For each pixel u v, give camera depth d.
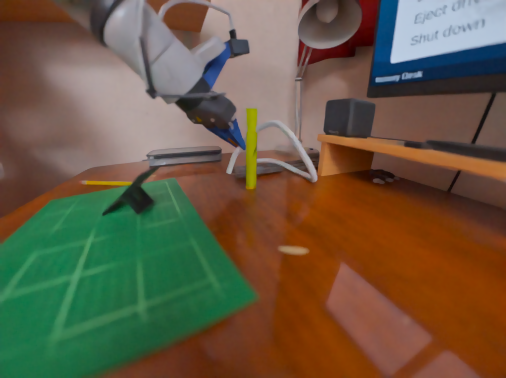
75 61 0.382
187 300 0.102
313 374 0.067
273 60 0.602
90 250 0.137
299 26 0.337
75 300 0.092
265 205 0.237
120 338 0.076
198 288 0.111
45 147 0.420
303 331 0.087
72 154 0.459
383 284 0.112
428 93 0.213
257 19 0.524
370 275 0.121
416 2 0.194
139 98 0.485
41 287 0.097
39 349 0.064
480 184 0.267
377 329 0.083
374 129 0.465
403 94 0.245
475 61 0.158
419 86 0.221
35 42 0.329
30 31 0.316
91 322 0.081
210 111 0.235
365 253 0.144
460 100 0.275
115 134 0.493
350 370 0.067
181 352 0.076
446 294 0.097
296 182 0.327
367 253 0.144
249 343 0.081
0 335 0.066
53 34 0.339
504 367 0.056
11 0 0.227
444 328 0.078
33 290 0.093
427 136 0.343
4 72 0.322
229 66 0.554
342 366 0.069
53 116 0.404
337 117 0.296
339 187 0.305
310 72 0.652
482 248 0.136
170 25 0.406
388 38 0.242
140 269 0.123
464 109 0.272
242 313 0.098
